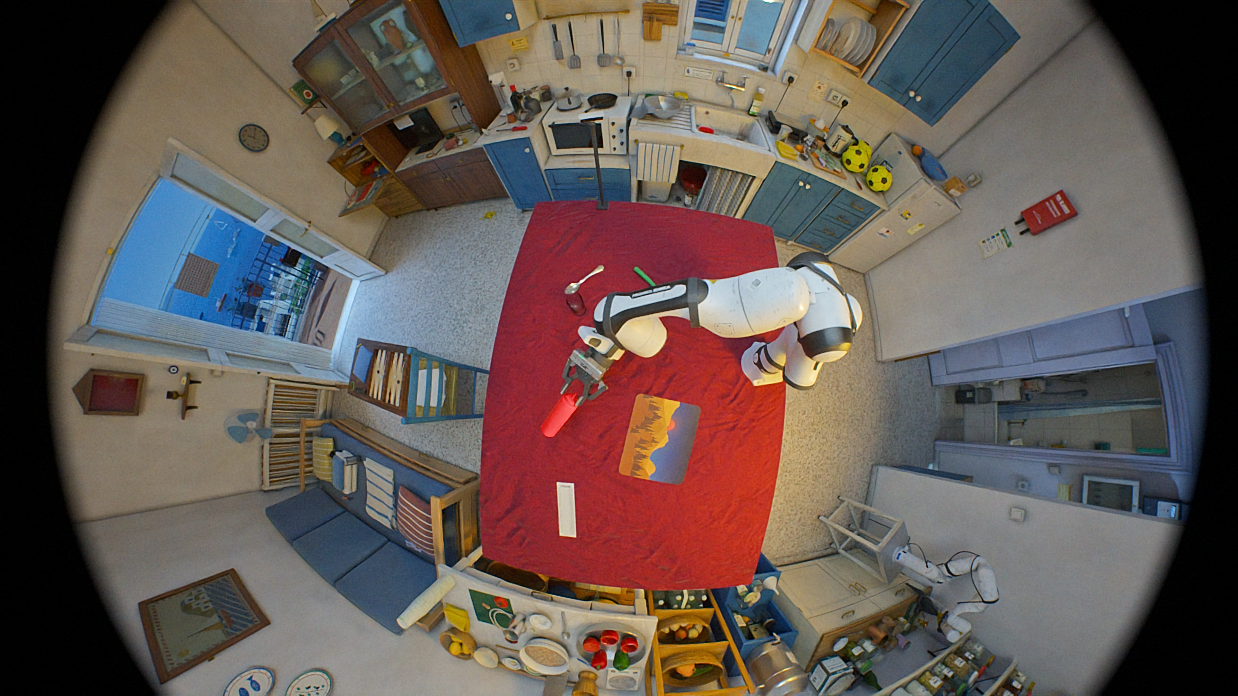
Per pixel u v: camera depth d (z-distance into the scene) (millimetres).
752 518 854
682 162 1825
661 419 939
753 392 957
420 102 810
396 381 1275
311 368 1342
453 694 367
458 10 398
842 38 421
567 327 1011
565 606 735
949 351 1405
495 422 940
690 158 1238
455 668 498
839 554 1286
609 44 827
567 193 1707
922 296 1173
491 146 1179
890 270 1507
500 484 890
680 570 814
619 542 847
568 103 977
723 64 862
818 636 607
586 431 936
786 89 875
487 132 1135
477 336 1768
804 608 828
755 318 368
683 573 810
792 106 1004
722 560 818
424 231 2007
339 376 1609
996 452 782
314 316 1872
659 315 448
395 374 1284
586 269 1059
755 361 871
